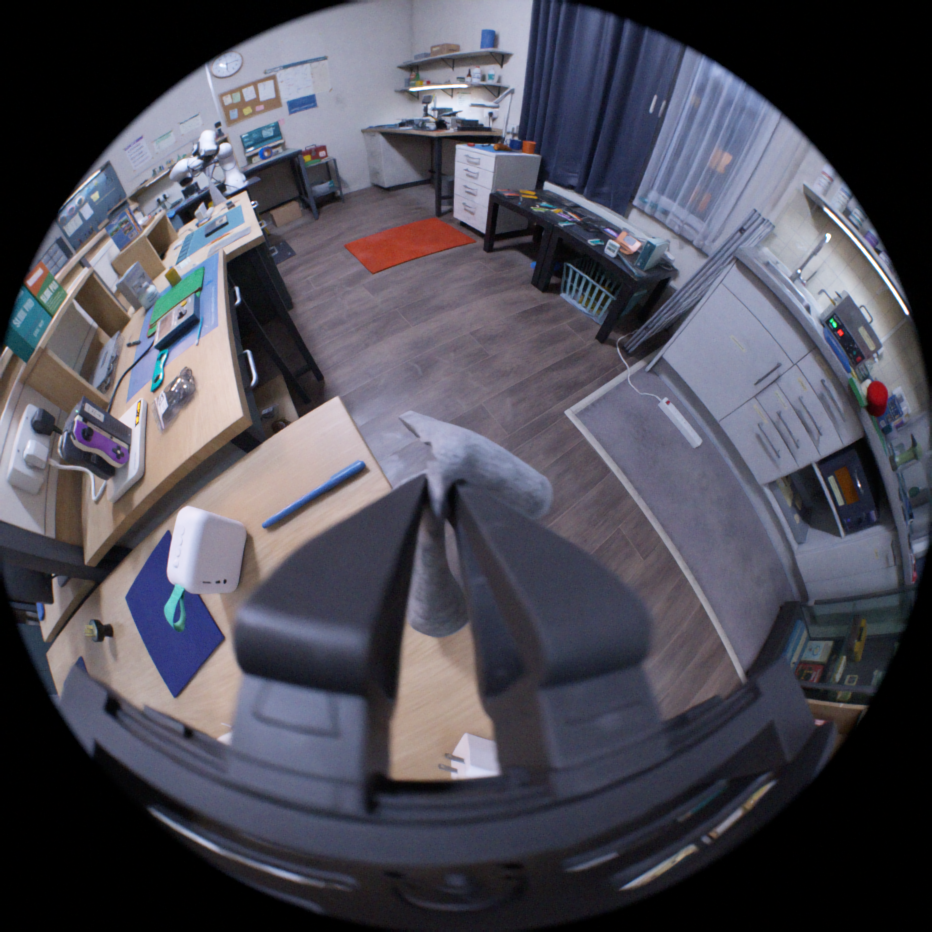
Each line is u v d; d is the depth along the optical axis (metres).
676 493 1.103
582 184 1.232
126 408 0.286
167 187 0.907
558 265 1.618
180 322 0.326
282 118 1.077
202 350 0.328
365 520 0.060
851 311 0.314
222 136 0.823
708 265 0.719
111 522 0.217
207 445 0.275
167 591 0.230
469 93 1.139
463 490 0.085
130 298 0.400
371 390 1.217
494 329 1.385
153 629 0.205
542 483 0.114
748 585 0.935
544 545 0.055
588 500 1.078
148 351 0.334
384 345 1.317
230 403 0.292
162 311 0.366
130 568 0.232
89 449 0.164
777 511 0.915
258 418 0.419
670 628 0.884
